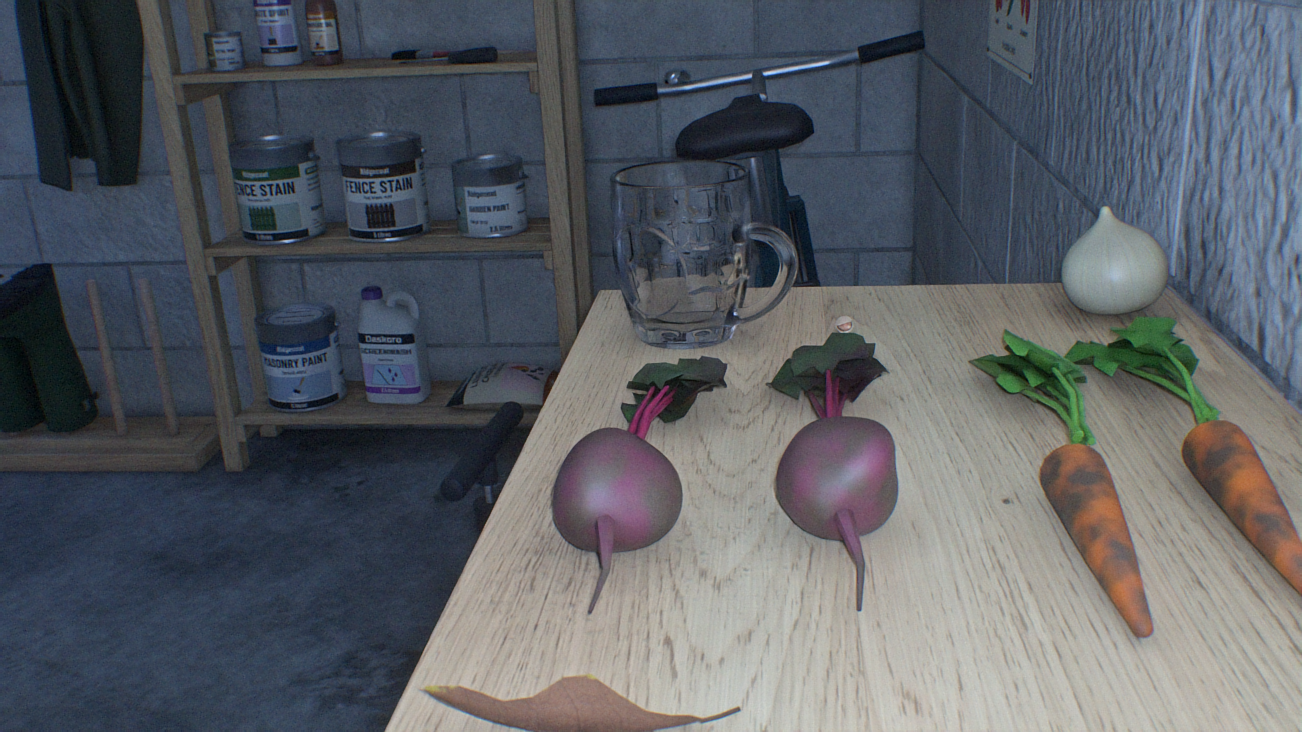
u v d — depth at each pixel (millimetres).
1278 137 739
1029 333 850
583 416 743
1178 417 700
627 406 732
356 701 1982
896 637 501
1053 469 588
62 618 2274
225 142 2799
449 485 1241
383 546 2484
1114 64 1101
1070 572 543
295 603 2286
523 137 2775
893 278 2805
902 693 465
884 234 2771
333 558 2445
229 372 2799
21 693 2049
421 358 2832
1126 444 669
